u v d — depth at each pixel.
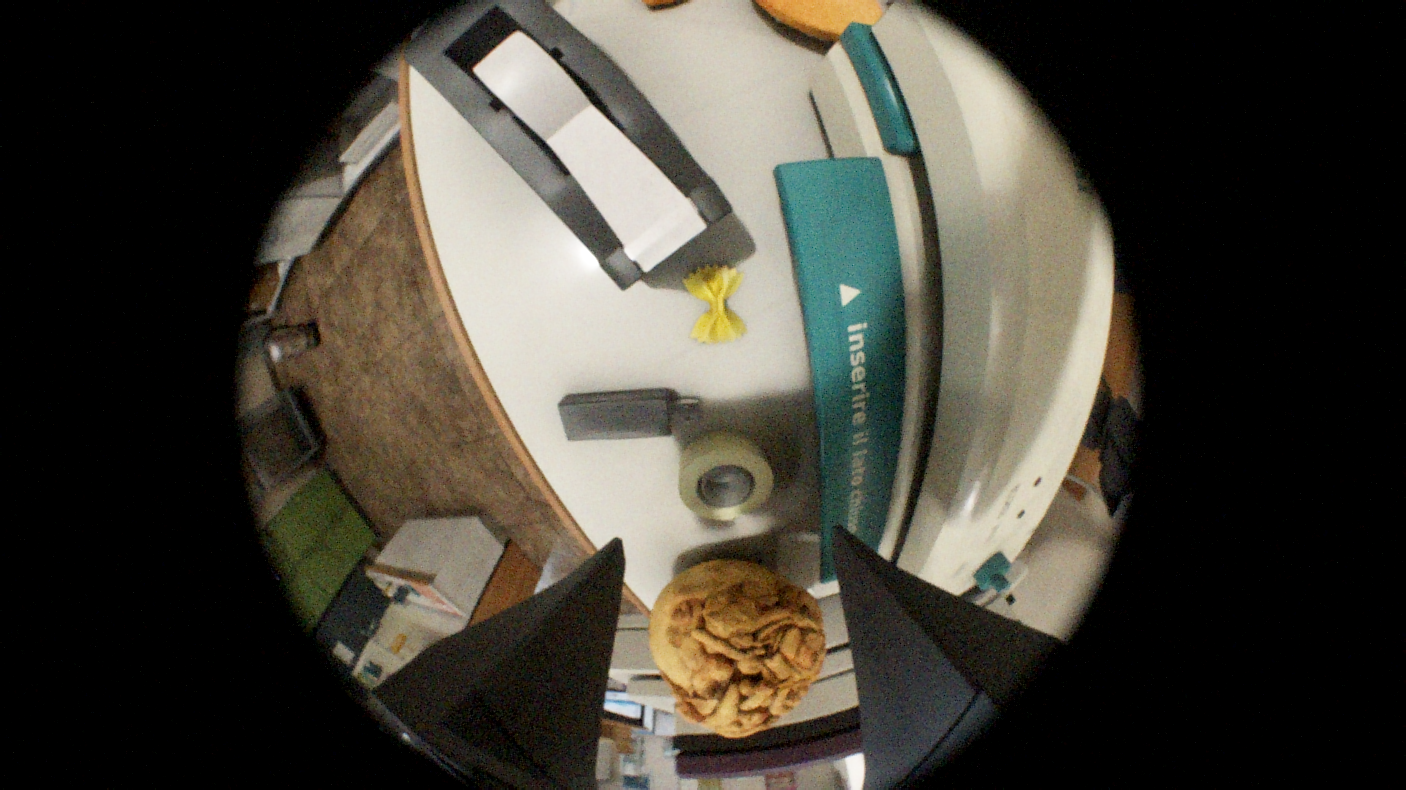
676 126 0.098
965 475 0.081
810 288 0.089
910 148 0.059
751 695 0.106
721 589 0.159
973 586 0.124
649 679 0.248
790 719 0.169
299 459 0.946
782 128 0.098
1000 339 0.057
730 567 0.182
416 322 0.983
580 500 0.187
